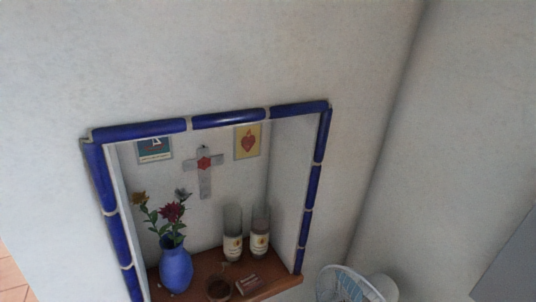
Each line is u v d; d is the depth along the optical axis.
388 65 0.634
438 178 0.640
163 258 0.742
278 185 0.845
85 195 0.461
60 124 0.395
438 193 0.646
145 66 0.410
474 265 0.602
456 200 0.611
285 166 0.783
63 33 0.349
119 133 0.423
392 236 0.794
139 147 0.666
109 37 0.373
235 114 0.502
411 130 0.680
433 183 0.653
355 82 0.613
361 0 0.521
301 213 0.753
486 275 0.507
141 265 0.697
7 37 0.328
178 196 0.706
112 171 0.463
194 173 0.777
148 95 0.431
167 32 0.401
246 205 0.929
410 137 0.686
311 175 0.685
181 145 0.718
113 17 0.364
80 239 0.496
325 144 0.639
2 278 1.985
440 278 0.680
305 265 0.898
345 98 0.623
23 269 0.474
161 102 0.445
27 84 0.357
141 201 0.673
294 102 0.561
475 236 0.589
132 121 0.439
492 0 0.493
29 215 0.436
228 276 0.830
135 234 0.719
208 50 0.440
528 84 0.469
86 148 0.412
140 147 0.668
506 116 0.504
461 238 0.616
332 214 0.825
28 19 0.329
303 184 0.714
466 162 0.579
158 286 0.815
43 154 0.404
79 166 0.435
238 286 0.814
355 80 0.611
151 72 0.417
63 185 0.438
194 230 0.879
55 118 0.389
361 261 0.935
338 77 0.585
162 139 0.683
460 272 0.632
